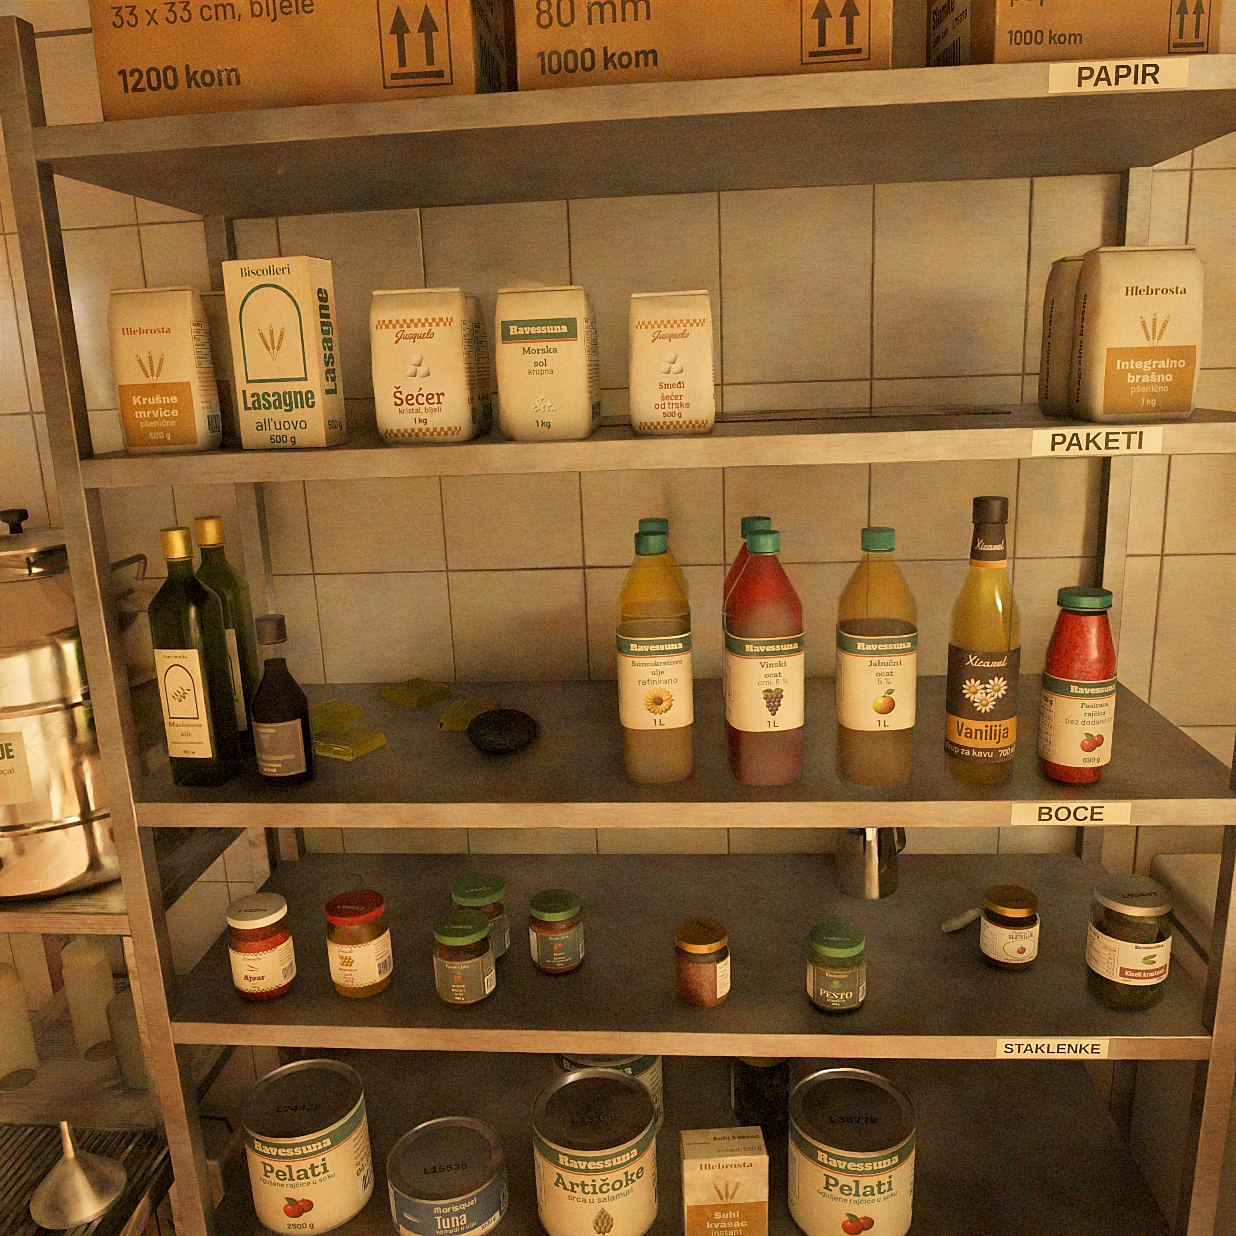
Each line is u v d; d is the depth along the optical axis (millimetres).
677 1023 1196
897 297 1405
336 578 1565
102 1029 1596
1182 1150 1373
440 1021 1217
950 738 1123
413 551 1545
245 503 1504
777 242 1401
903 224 1382
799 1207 1313
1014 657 1082
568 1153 1270
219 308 1163
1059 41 958
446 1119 1441
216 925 1726
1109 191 1351
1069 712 1088
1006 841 1578
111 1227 1212
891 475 1462
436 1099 1588
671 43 986
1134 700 1367
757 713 1109
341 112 973
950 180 1366
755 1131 1307
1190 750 1192
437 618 1567
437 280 1449
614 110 953
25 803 1268
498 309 1044
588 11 989
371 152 1052
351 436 1260
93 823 1310
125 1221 1218
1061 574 1476
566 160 1139
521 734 1260
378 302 1066
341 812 1147
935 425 1057
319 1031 1218
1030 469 1445
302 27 1008
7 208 1472
